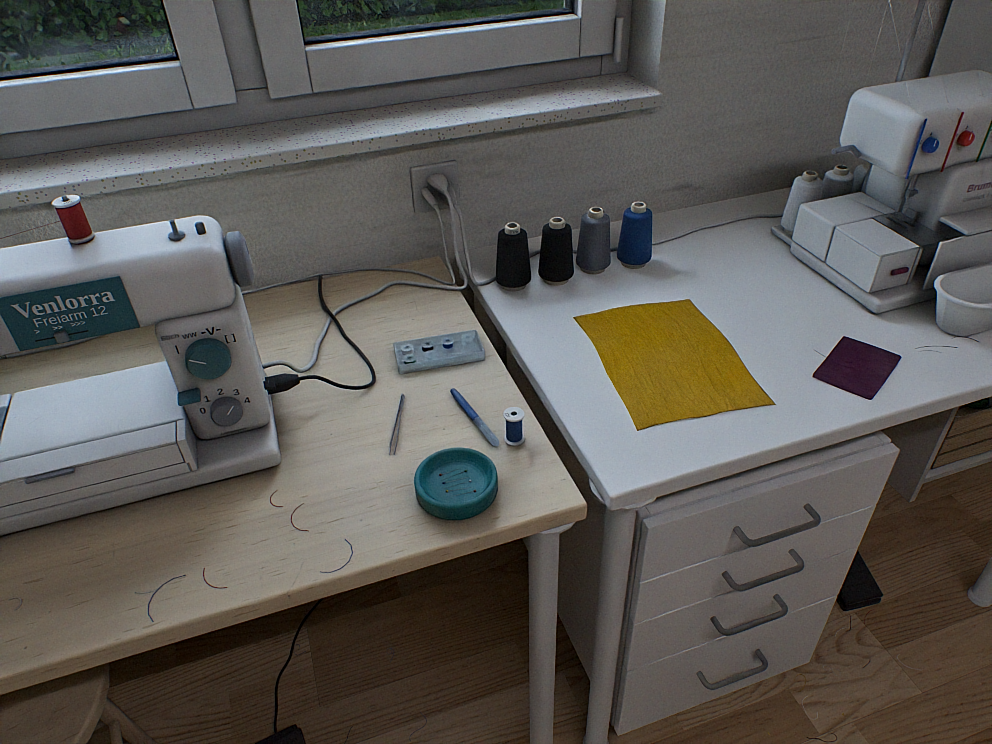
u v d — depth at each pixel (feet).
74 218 2.576
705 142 4.733
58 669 2.412
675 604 3.680
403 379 3.499
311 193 4.060
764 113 4.756
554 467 3.011
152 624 2.486
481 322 4.620
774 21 4.398
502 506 2.854
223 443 3.020
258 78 3.965
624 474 2.969
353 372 3.553
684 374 3.462
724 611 3.902
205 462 2.935
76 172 3.631
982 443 5.897
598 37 4.391
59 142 3.825
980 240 3.703
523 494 2.900
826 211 4.029
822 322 3.768
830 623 5.117
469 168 4.289
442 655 5.012
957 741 4.463
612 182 4.673
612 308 3.918
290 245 4.195
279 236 4.142
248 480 3.004
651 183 4.777
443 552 2.727
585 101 4.244
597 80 4.548
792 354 3.563
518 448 3.105
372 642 5.105
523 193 4.504
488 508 2.848
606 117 4.394
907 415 3.256
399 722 4.656
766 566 3.768
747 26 4.357
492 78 4.393
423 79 4.261
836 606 5.221
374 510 2.857
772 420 3.196
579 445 3.113
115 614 2.522
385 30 4.107
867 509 3.776
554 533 2.866
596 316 3.866
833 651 4.951
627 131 4.496
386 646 5.078
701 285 4.083
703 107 4.578
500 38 4.201
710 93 4.536
